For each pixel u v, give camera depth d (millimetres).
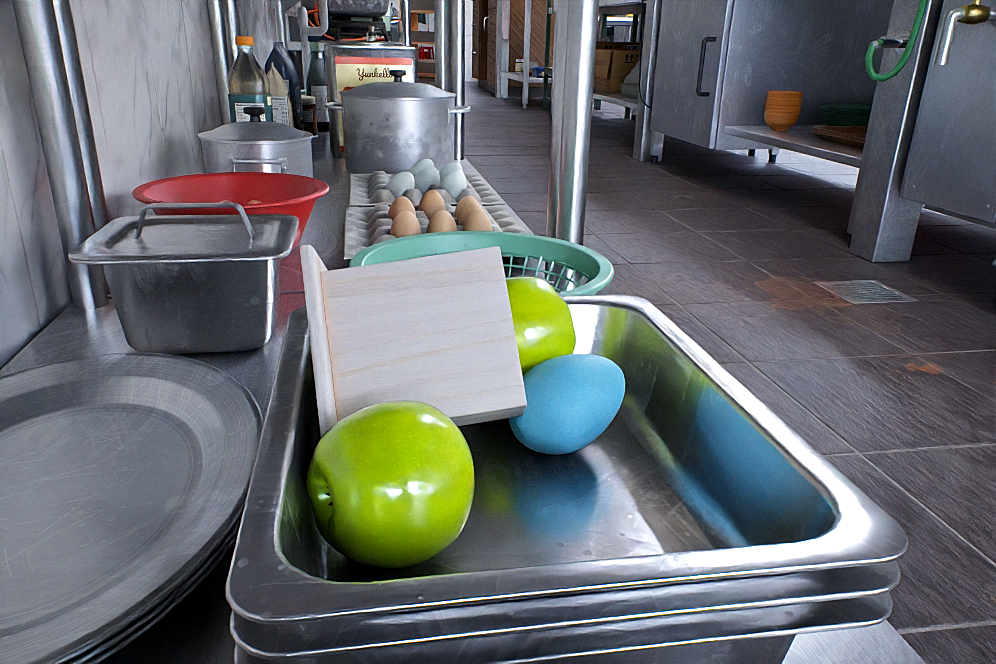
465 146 3741
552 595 273
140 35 1193
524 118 5108
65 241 782
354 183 1424
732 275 1759
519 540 402
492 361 418
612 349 574
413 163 1577
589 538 406
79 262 624
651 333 531
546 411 453
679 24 2944
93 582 397
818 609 310
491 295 426
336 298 423
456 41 1750
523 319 487
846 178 3063
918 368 1274
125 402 584
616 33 10915
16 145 744
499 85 6750
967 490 930
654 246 1993
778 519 369
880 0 2650
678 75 2969
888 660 374
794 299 1604
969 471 971
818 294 1638
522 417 461
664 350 508
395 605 263
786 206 2516
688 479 452
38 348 708
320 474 352
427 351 418
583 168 847
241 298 675
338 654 282
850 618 306
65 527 440
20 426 548
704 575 282
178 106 1419
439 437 354
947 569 788
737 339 1379
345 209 1299
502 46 6511
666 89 3087
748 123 2725
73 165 760
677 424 479
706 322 1460
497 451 488
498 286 427
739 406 414
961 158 1601
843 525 313
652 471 470
